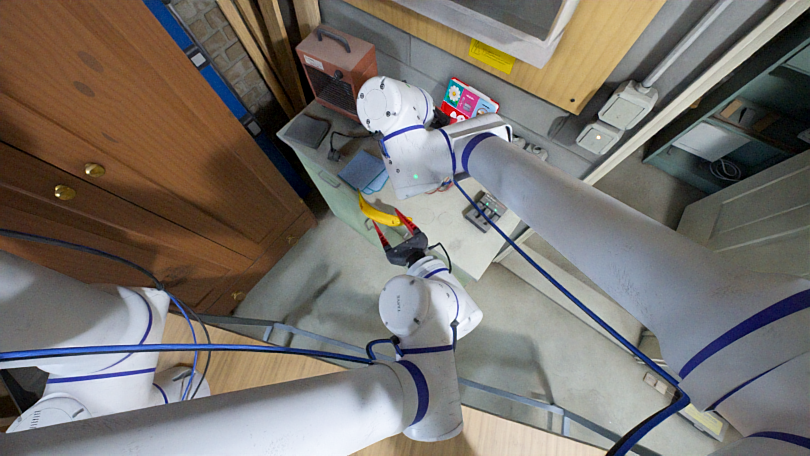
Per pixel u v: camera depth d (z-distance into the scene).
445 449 0.665
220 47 1.251
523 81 0.677
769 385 0.173
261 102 1.570
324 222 1.823
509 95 0.752
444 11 0.627
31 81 0.535
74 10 0.528
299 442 0.250
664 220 1.712
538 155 0.806
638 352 0.252
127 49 0.618
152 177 0.817
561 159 0.801
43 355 0.216
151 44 0.640
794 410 0.164
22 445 0.160
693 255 0.235
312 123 1.032
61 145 0.619
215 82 1.146
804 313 0.175
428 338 0.444
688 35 0.440
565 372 1.446
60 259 0.747
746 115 1.439
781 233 1.094
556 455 0.650
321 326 1.590
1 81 0.512
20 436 0.166
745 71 1.374
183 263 1.085
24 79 0.527
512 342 1.510
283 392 0.272
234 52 1.307
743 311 0.190
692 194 1.763
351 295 1.644
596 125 0.615
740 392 0.185
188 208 0.961
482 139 0.494
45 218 0.672
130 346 0.248
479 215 0.862
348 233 1.786
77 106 0.604
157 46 0.650
